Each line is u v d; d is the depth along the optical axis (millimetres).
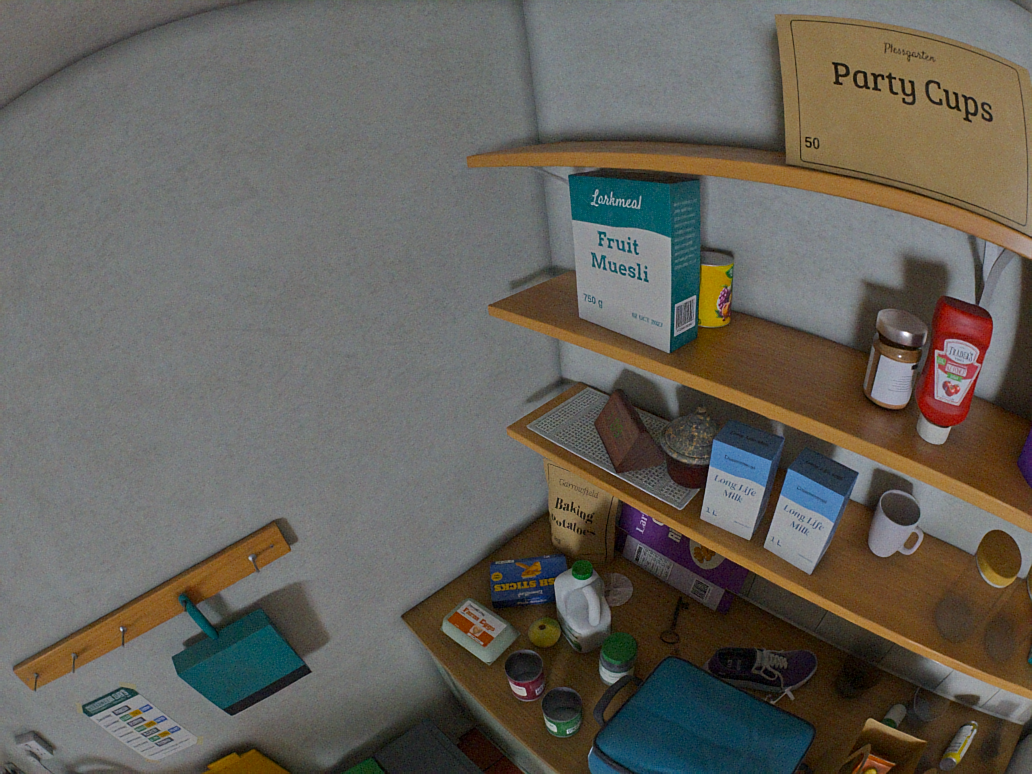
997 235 242
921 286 490
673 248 589
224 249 599
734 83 578
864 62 286
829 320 635
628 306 694
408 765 1045
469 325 961
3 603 360
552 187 960
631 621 1000
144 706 616
